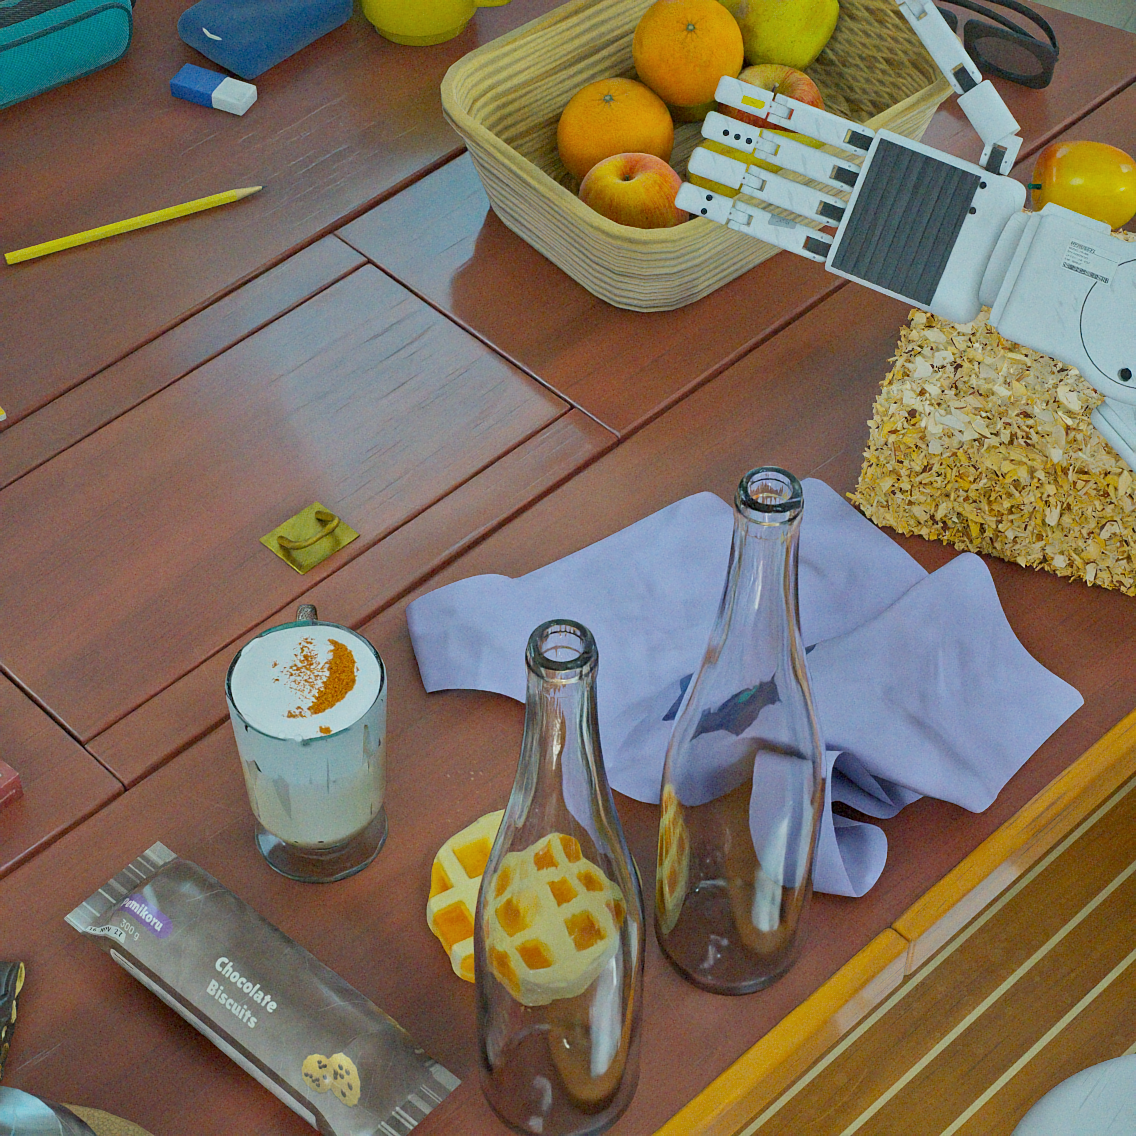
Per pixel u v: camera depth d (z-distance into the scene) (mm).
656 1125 1264
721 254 1620
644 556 1468
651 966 1324
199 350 1622
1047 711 1425
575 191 1714
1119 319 1319
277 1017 1236
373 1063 1230
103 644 1463
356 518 1527
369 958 1326
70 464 1556
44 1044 1292
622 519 1528
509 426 1578
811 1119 2083
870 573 1492
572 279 1666
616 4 1729
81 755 1411
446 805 1390
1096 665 1457
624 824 1383
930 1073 2112
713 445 1568
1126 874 2242
